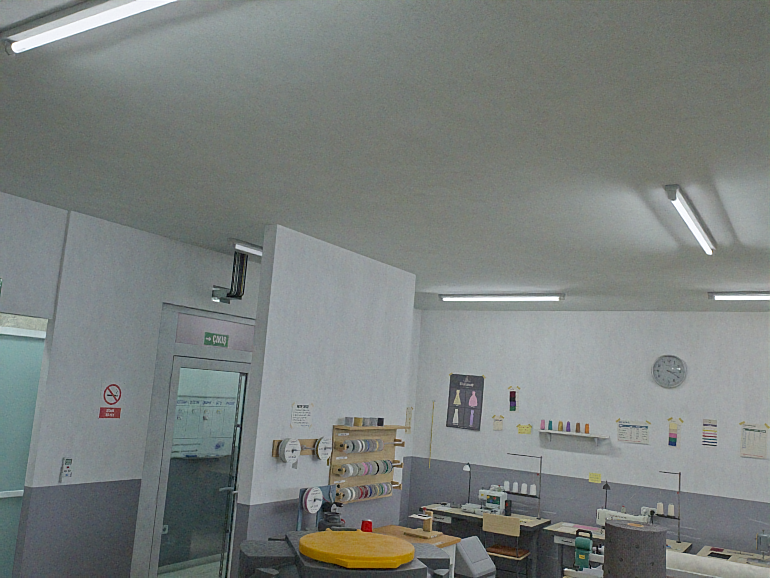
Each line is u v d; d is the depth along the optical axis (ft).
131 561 15.452
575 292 19.902
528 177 9.981
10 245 13.304
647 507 21.615
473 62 6.673
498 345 25.107
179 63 7.169
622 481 22.194
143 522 15.853
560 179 9.963
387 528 17.171
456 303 24.211
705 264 14.886
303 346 14.807
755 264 14.522
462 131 8.434
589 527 22.120
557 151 8.864
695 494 21.052
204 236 15.918
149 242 15.942
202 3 5.982
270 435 13.896
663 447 21.720
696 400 21.438
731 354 21.131
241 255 17.653
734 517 20.425
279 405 14.135
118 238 15.238
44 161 10.985
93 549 14.650
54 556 13.905
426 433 26.062
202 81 7.564
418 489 25.877
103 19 6.005
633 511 21.886
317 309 15.230
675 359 21.871
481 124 8.173
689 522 21.019
